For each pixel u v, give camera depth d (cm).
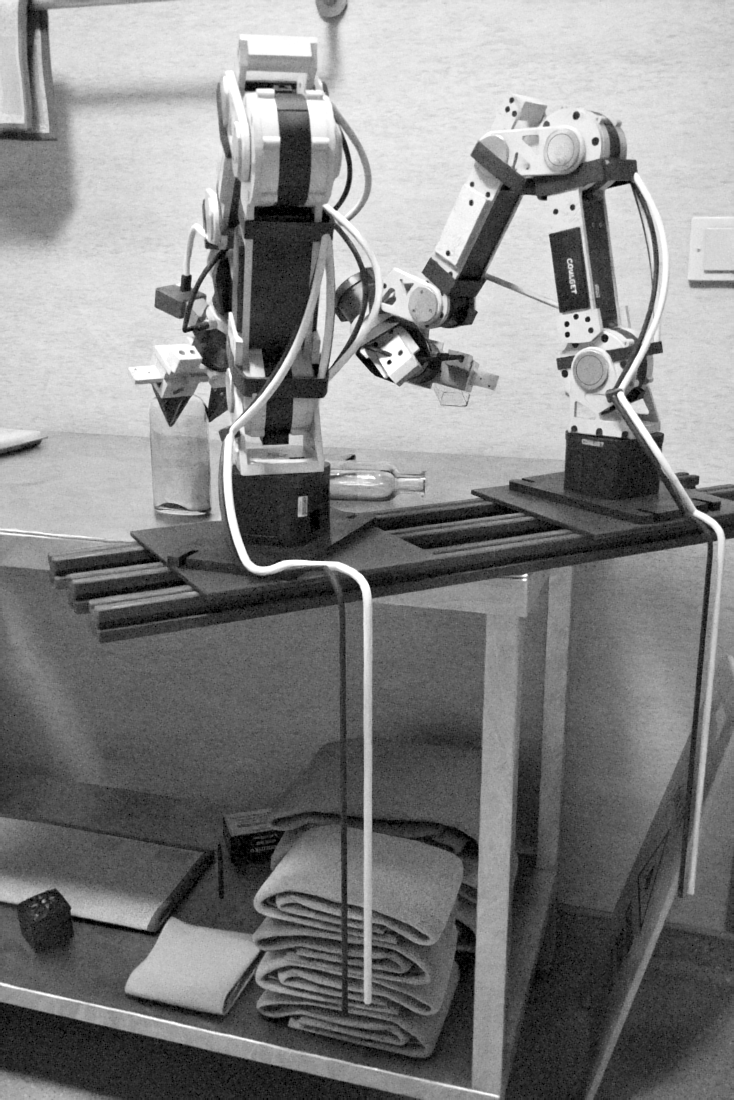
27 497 140.5
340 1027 137.0
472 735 182.3
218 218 107.3
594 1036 156.5
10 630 205.6
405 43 157.3
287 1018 141.3
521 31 152.2
